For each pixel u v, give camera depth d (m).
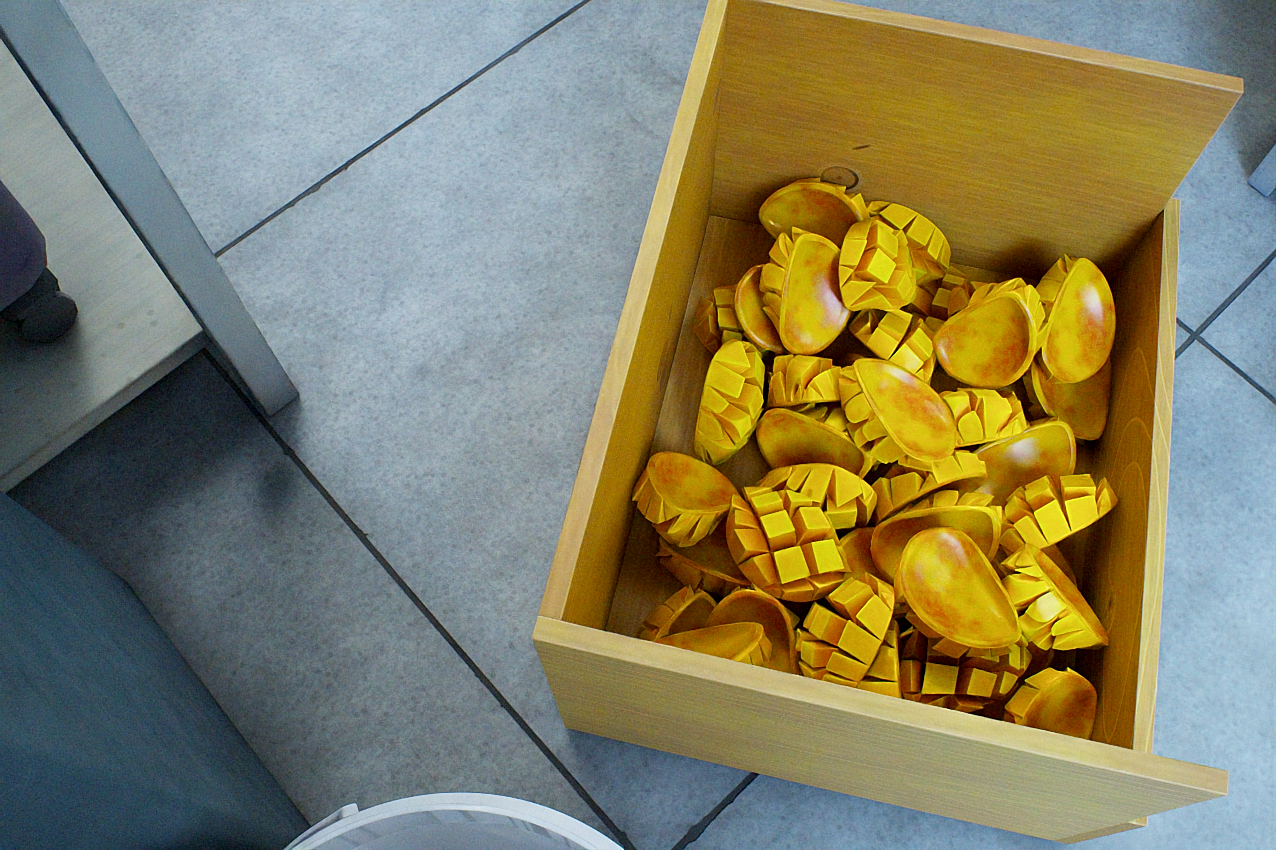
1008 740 0.538
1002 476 0.830
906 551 0.723
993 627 0.710
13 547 0.589
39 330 0.789
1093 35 1.049
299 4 1.067
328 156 0.995
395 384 0.904
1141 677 0.674
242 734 0.794
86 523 0.858
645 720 0.692
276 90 1.025
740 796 0.776
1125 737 0.672
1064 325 0.821
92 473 0.874
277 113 1.015
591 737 0.793
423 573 0.841
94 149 0.592
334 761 0.787
